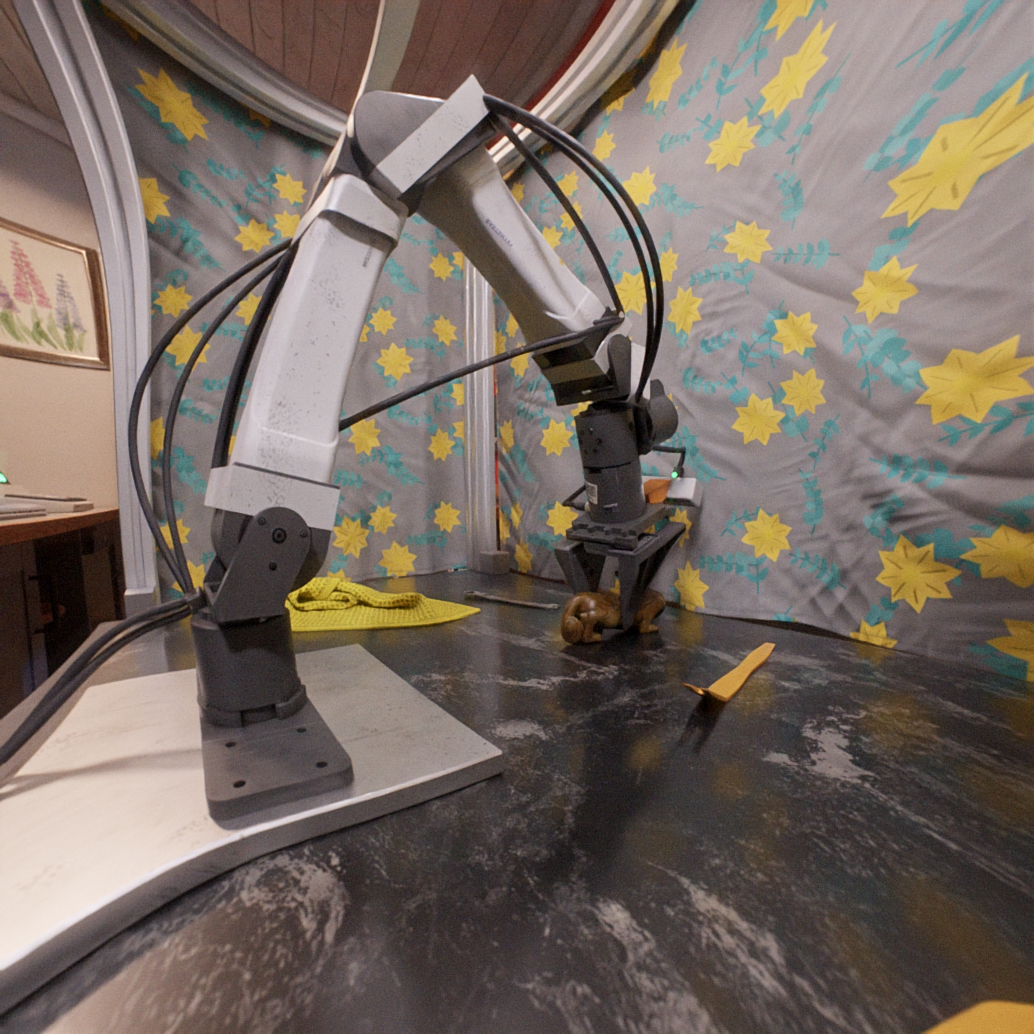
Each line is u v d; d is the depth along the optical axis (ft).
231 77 1.838
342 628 1.670
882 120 1.187
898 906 0.477
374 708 0.953
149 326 1.748
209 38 1.800
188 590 0.829
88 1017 0.419
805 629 1.663
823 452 1.440
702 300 1.685
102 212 1.588
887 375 1.188
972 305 1.035
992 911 0.493
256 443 0.768
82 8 1.683
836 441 1.382
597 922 0.458
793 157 1.379
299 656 1.243
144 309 1.671
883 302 1.179
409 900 0.493
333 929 0.452
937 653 1.112
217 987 0.413
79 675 0.717
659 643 1.477
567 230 2.314
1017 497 0.991
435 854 0.580
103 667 1.168
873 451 1.249
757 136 1.452
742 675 1.134
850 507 1.344
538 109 2.085
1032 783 0.682
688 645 1.438
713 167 1.556
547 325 1.288
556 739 0.920
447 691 1.167
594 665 1.323
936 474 1.099
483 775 0.771
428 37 4.924
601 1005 0.382
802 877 0.498
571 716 1.020
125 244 1.643
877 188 1.183
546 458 2.542
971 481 1.042
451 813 0.679
